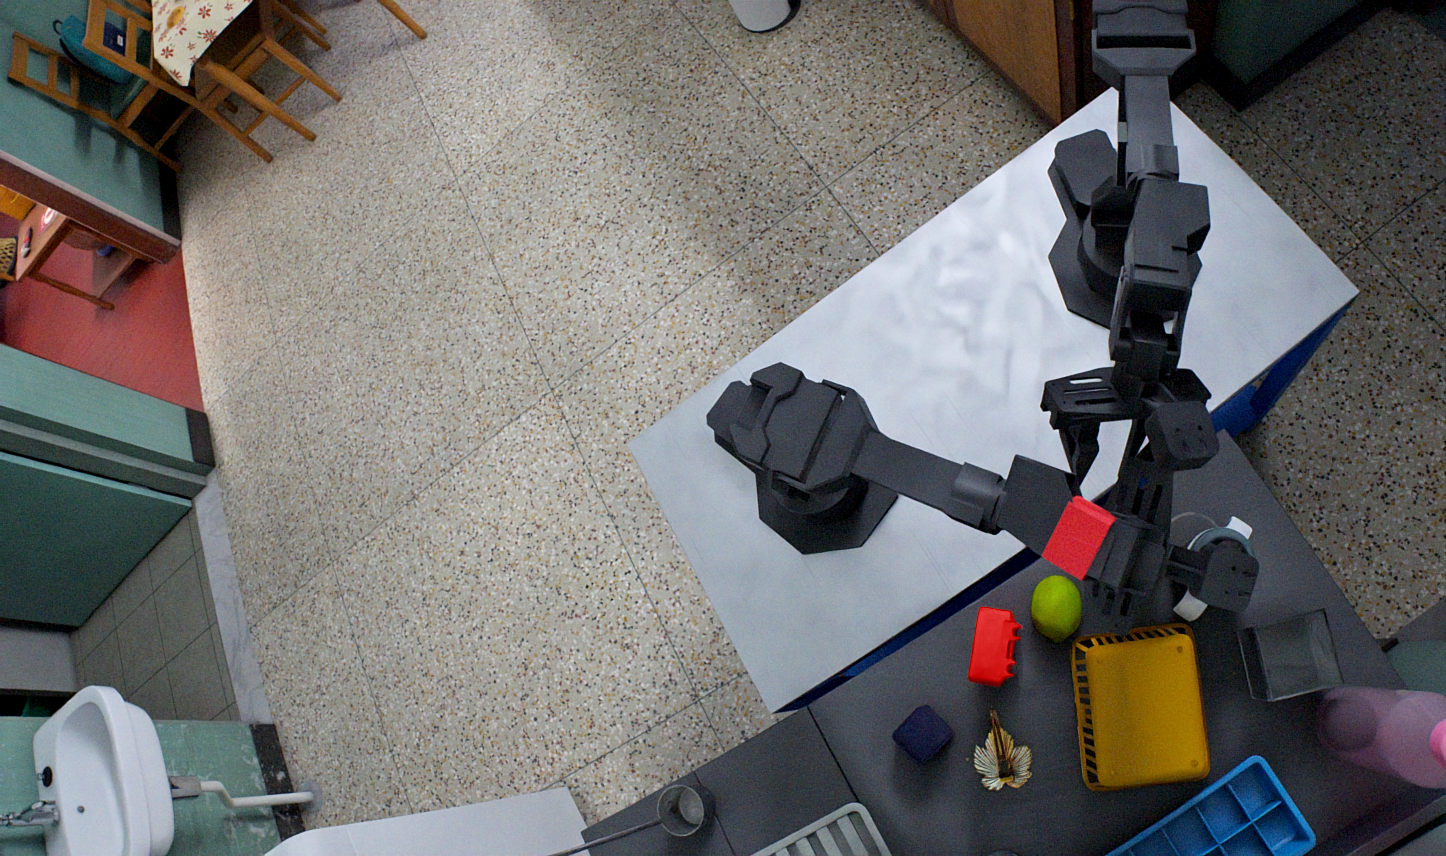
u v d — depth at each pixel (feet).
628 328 7.400
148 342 10.911
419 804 7.013
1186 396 2.155
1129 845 2.504
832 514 3.686
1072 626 2.755
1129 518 1.935
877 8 7.230
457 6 9.857
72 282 12.721
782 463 2.524
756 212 7.172
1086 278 3.596
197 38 8.206
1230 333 3.308
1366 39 5.287
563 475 7.276
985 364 3.751
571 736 6.591
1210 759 2.551
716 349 6.978
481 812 5.272
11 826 4.848
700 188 7.486
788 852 3.081
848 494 3.639
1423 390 4.628
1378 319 4.858
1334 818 2.319
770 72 7.523
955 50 6.784
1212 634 2.660
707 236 7.315
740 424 2.581
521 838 5.422
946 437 3.742
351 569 8.044
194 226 11.177
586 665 6.705
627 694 6.491
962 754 2.920
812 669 3.716
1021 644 2.941
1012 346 3.719
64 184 9.496
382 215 9.271
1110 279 3.388
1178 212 2.002
